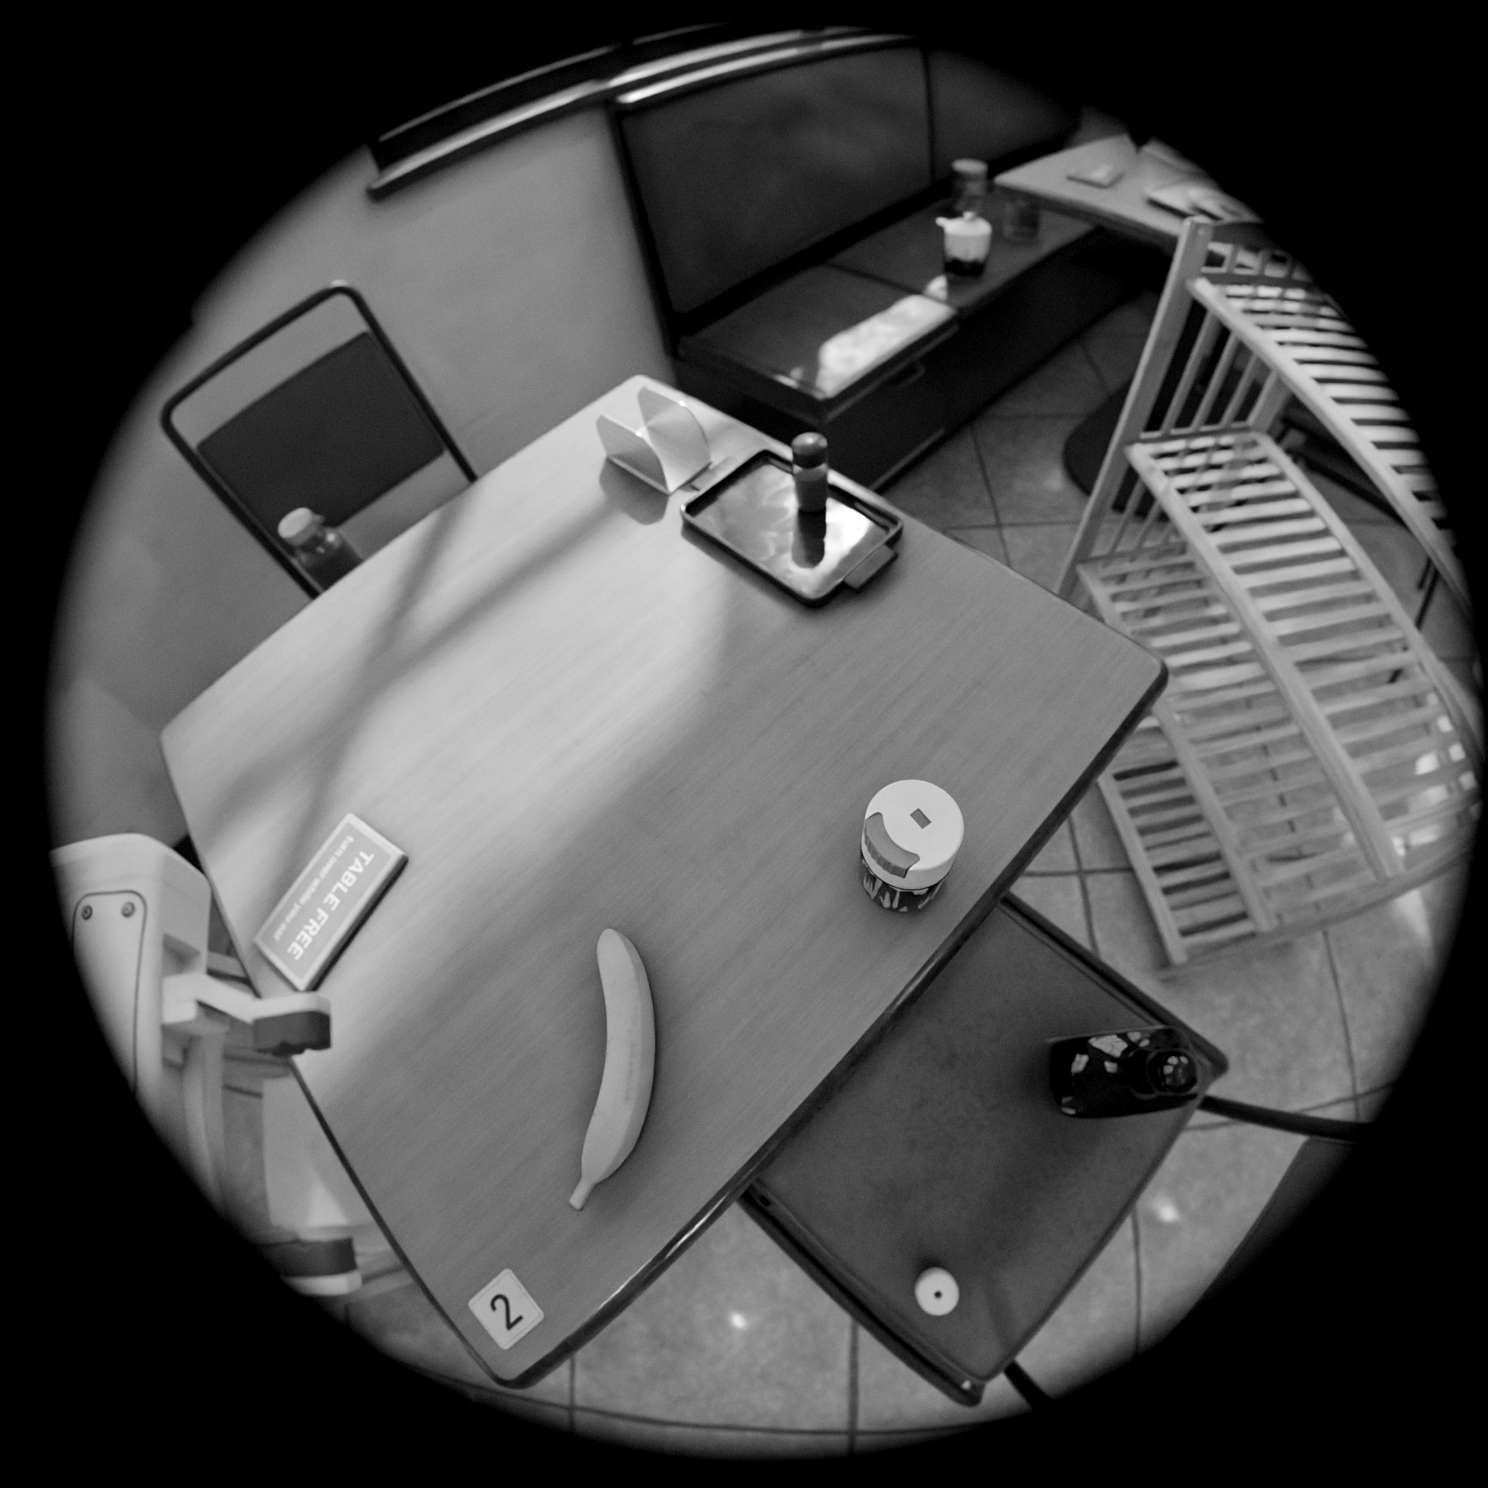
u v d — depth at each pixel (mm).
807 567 601
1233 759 1199
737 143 1120
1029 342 1641
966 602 566
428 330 1036
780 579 582
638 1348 858
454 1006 447
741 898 463
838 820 483
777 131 1156
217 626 1065
